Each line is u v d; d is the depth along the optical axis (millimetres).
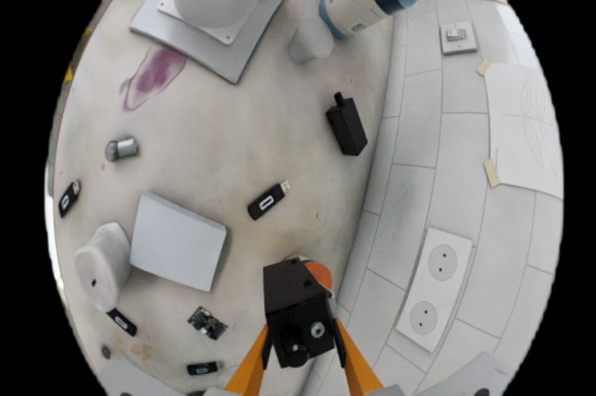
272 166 264
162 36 139
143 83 147
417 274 256
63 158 74
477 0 156
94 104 105
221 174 225
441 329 194
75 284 88
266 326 93
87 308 101
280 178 274
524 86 108
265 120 248
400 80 365
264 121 247
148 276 178
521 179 133
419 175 298
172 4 129
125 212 156
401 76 363
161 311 190
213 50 181
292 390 371
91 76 89
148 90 153
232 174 233
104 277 97
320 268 265
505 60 139
